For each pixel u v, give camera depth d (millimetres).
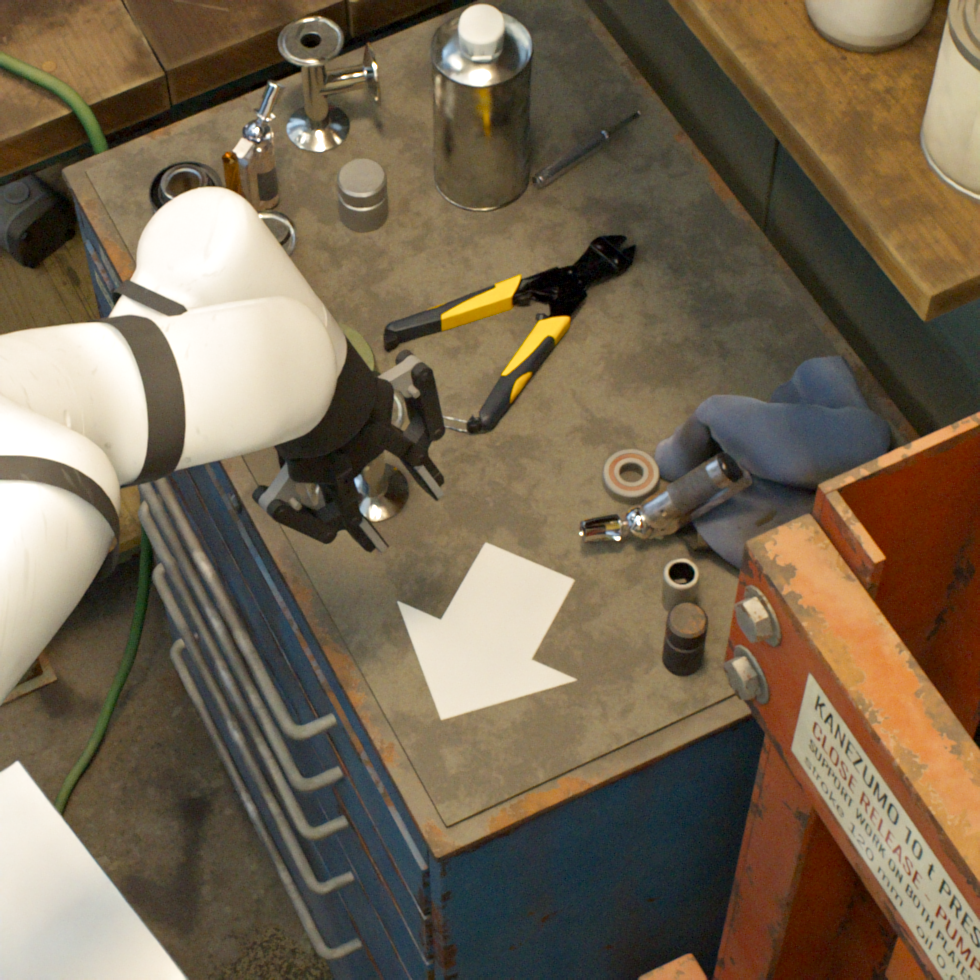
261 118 1771
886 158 1229
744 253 1770
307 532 1453
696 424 1627
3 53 1998
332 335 1361
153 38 2020
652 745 1558
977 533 1127
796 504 1611
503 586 1630
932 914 1014
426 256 1800
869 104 1250
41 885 1550
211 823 2591
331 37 1798
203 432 1164
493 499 1672
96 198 1871
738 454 1612
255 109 1778
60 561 1002
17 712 2693
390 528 1667
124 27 2031
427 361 1745
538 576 1632
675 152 1831
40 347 1120
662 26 1891
